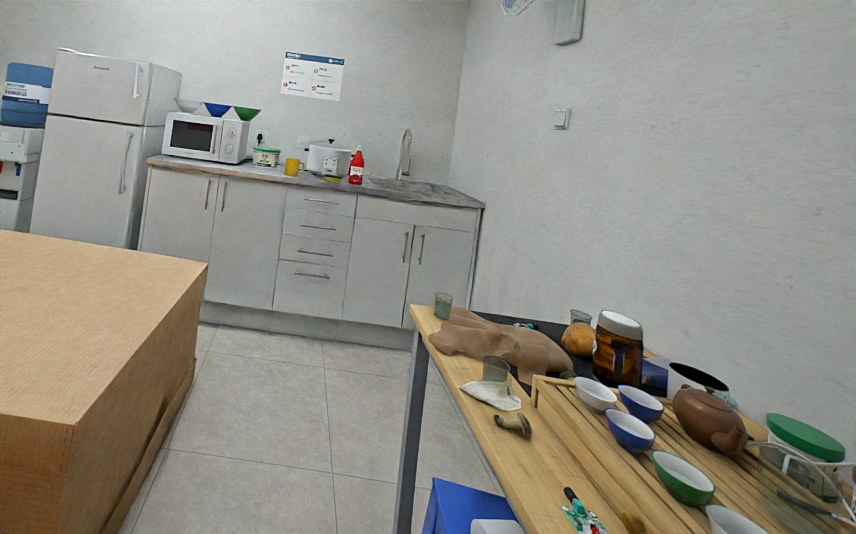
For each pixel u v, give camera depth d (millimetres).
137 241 2426
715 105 1068
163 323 1323
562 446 730
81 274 1574
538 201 1762
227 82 2898
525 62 2024
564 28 1673
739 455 710
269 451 1496
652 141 1234
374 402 1835
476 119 2522
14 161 2639
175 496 1290
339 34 2898
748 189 972
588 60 1562
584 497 636
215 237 2285
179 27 2915
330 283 2269
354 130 2875
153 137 2473
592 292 1391
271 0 2912
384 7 2899
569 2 1662
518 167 1961
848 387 788
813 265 850
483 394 819
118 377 1034
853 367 784
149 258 1799
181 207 2293
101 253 1787
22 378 973
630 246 1263
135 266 1704
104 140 2264
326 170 2422
